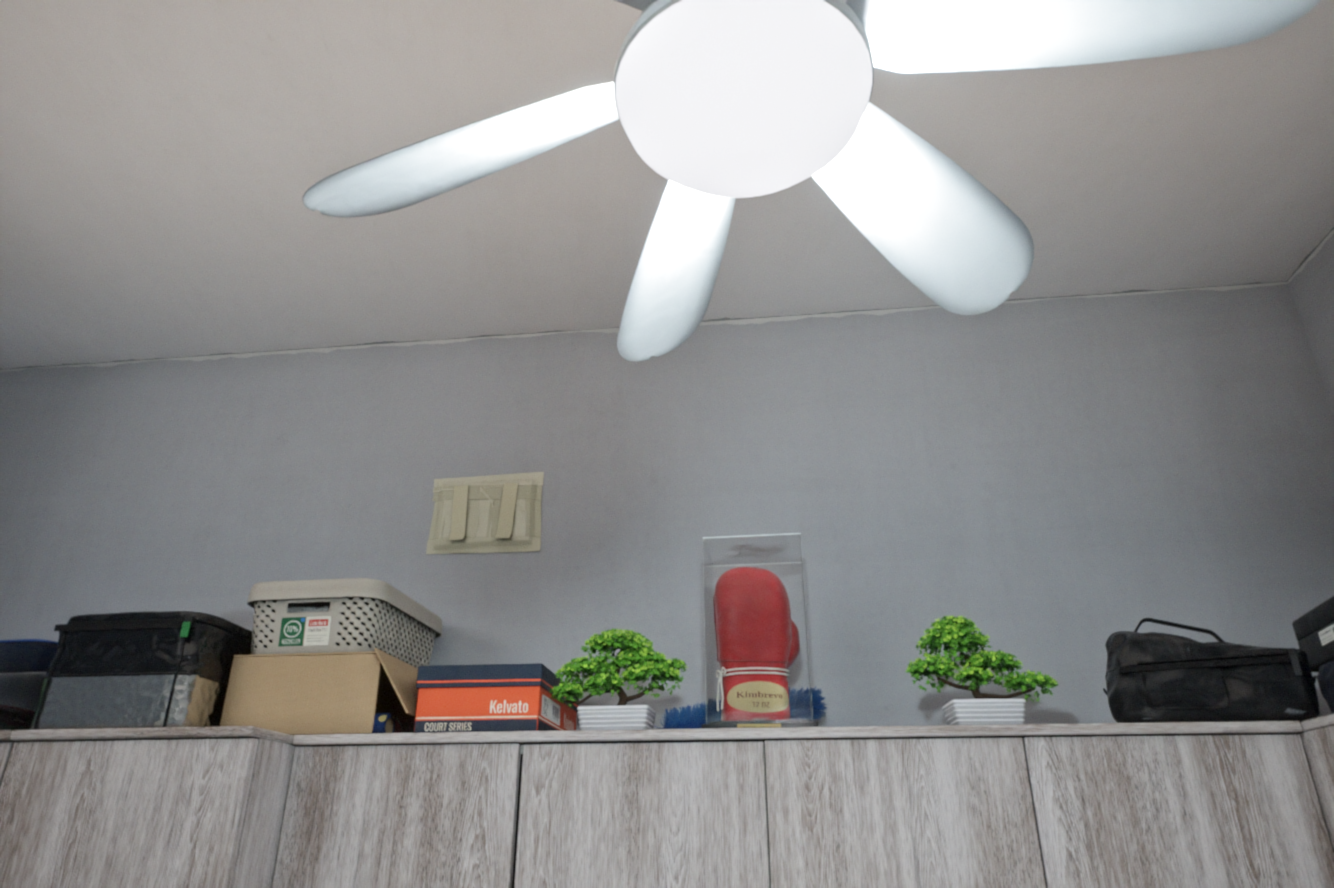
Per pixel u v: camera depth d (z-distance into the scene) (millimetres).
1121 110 1641
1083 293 2179
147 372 2462
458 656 2013
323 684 1641
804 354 2220
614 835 1448
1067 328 2157
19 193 1854
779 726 1521
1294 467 1947
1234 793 1360
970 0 440
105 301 2218
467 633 2033
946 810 1400
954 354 2167
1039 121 1666
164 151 1742
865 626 1924
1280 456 1961
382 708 1971
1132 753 1400
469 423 2262
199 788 1436
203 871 1381
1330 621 1446
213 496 2270
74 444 2393
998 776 1411
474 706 1589
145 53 1528
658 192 1846
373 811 1512
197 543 2219
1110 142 1715
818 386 2178
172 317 2284
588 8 1444
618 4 1437
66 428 2418
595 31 1484
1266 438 1982
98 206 1891
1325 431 1971
